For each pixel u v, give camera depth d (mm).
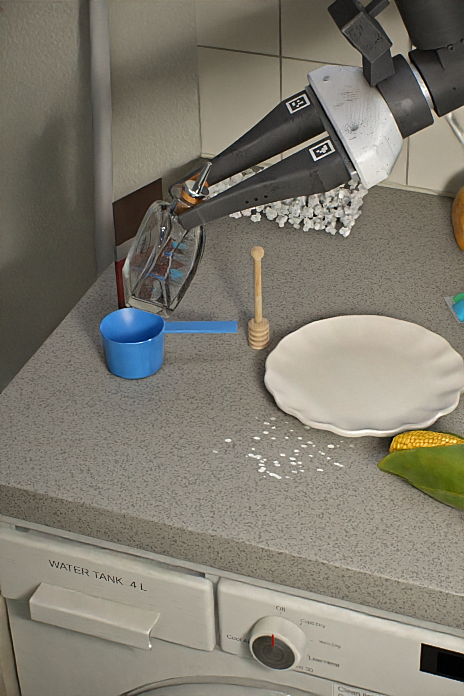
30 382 1443
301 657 1326
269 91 1724
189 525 1271
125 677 1468
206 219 1249
